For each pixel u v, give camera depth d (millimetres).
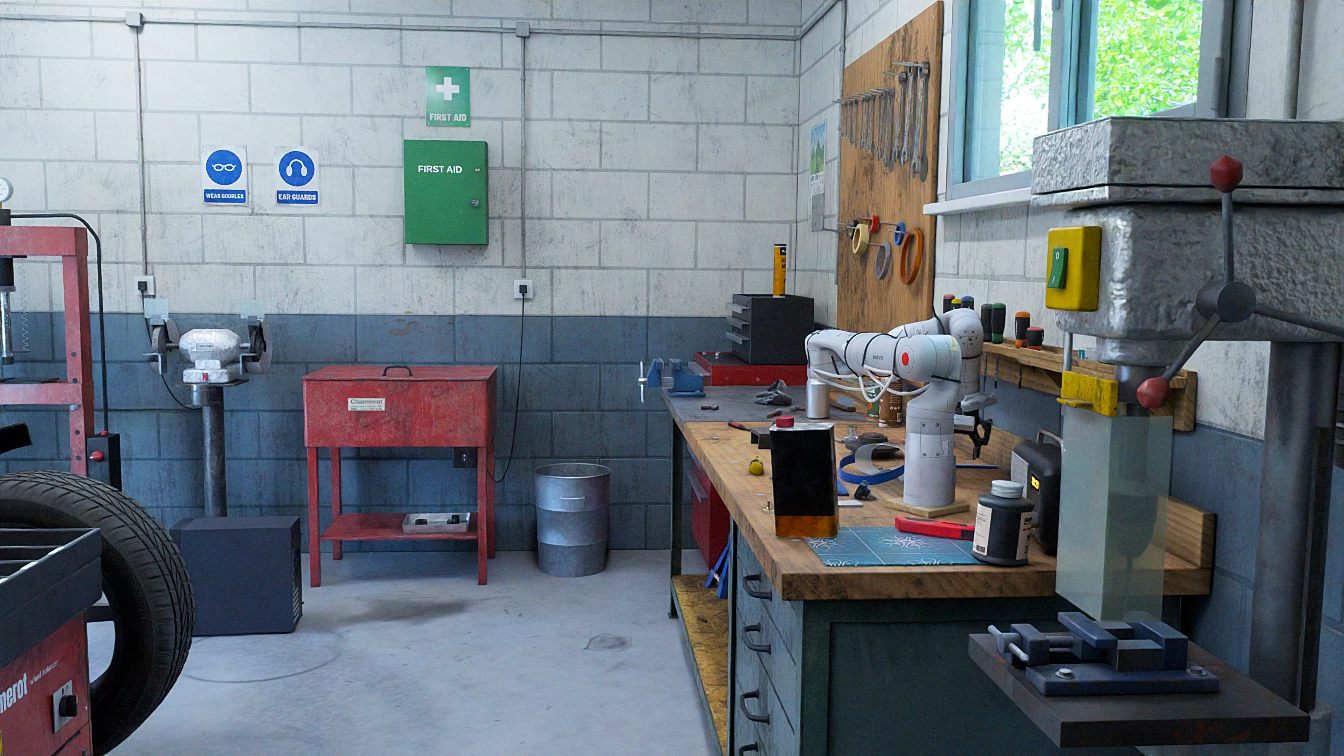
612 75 5092
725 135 5162
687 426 3263
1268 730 1195
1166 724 1184
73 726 2064
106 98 4928
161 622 2240
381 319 5124
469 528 4838
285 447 5150
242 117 4982
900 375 2173
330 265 5082
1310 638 1291
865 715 1799
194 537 4000
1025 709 1266
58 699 1995
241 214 5027
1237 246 1192
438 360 5165
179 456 5117
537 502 4915
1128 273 1188
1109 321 1206
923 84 3187
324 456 5169
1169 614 1815
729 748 2624
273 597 4062
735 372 4461
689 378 3984
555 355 5205
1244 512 1703
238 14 4935
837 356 2510
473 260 5130
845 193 4178
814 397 3433
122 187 4972
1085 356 2034
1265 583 1317
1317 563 1282
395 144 5048
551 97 5082
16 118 4906
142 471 5111
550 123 5092
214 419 4816
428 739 3202
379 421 4606
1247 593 1695
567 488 4804
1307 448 1277
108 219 4983
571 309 5189
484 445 4652
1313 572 1283
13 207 4945
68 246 4576
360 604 4447
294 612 4120
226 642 3991
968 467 2635
